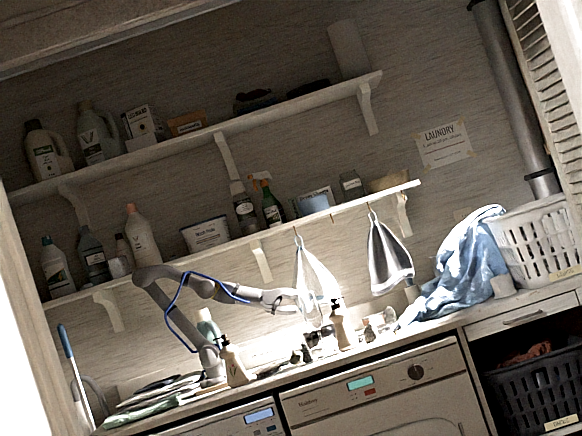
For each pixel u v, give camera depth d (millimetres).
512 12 2975
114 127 3766
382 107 3929
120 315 3921
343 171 3925
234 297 3411
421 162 3921
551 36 1445
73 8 2951
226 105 3940
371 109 3874
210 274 3924
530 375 3237
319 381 3207
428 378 3197
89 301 3929
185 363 3896
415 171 3920
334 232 3920
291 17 3945
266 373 3312
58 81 3954
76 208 3886
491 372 3233
